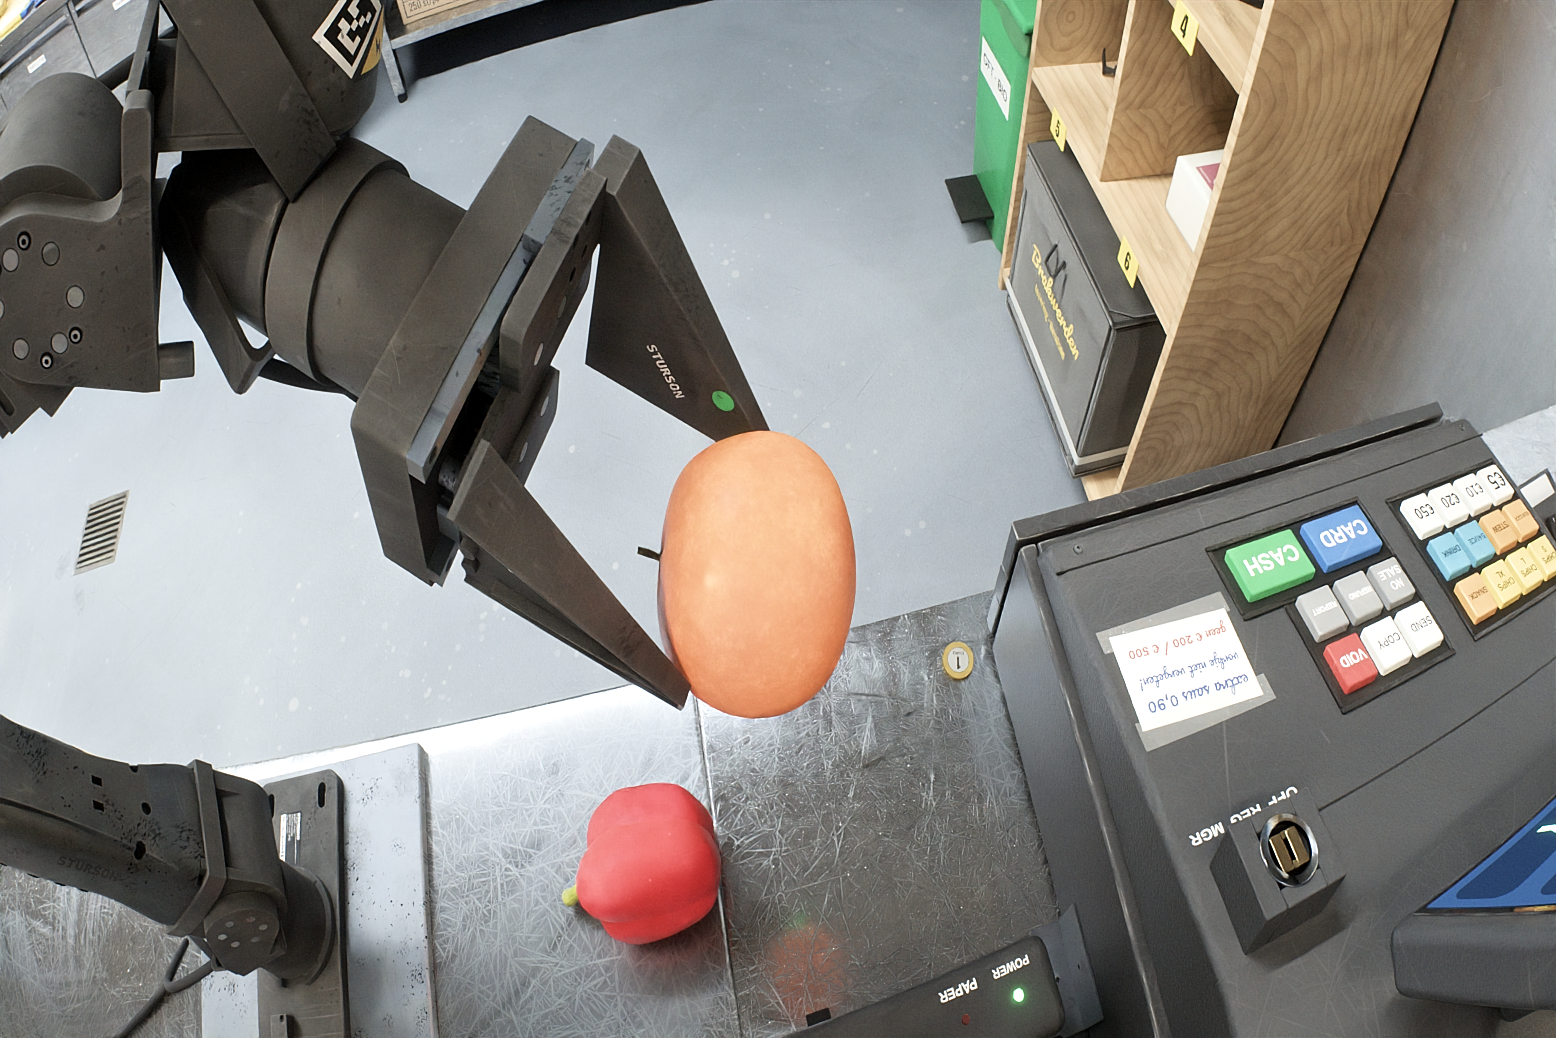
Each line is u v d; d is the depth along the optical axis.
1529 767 0.329
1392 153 1.058
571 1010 0.487
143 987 0.474
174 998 0.474
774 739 0.569
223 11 0.163
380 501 0.218
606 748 0.570
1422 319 1.088
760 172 2.279
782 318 2.018
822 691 0.584
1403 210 1.088
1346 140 1.028
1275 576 0.431
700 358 0.277
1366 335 1.237
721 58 2.564
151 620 1.693
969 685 0.580
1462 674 0.375
